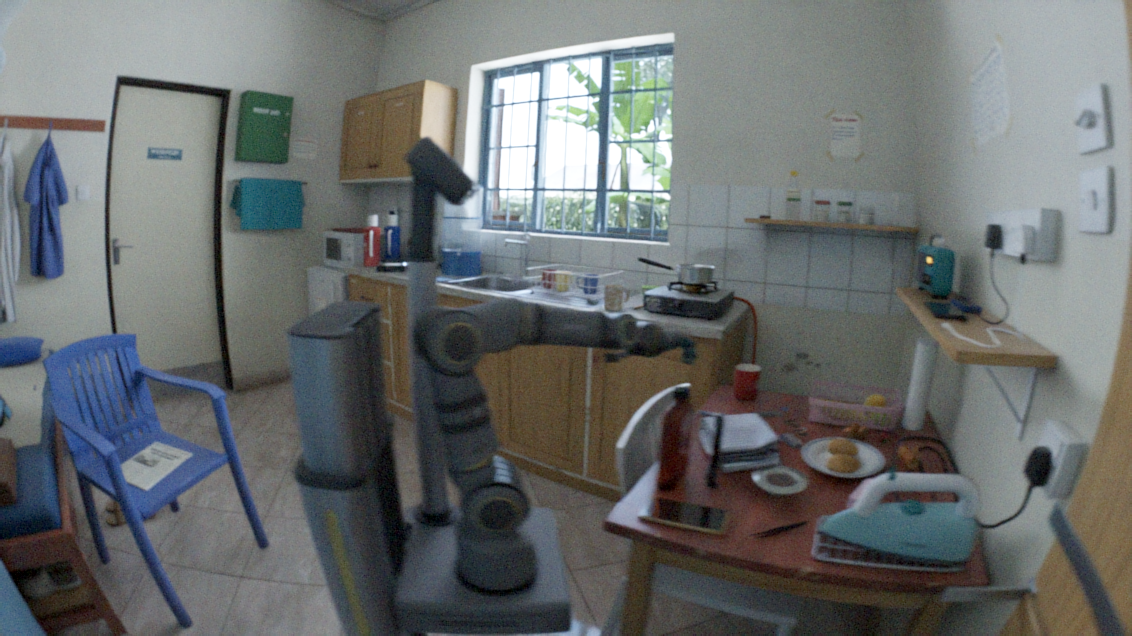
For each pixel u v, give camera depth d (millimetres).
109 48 1561
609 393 1874
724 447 911
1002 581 399
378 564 520
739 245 2153
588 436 1928
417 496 1809
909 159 1757
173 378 1190
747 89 2110
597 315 773
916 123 1730
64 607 383
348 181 3168
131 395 1078
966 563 476
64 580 464
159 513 1138
